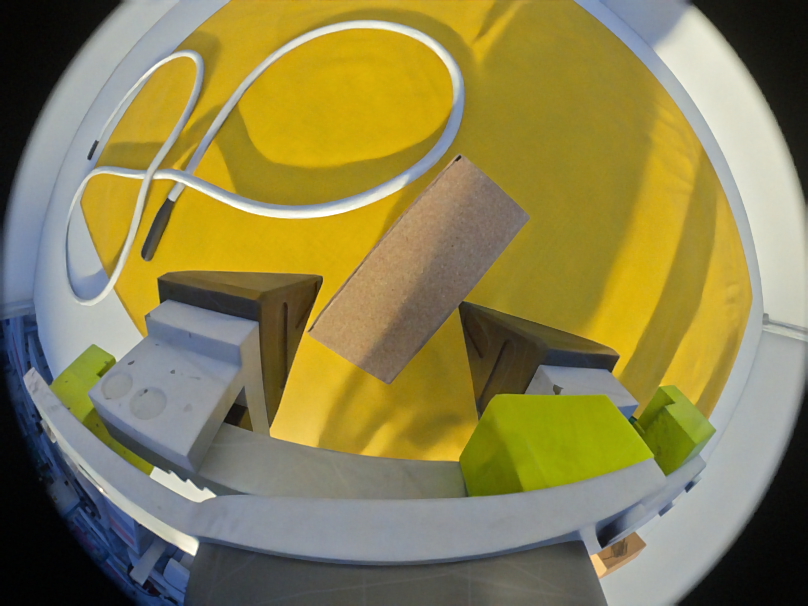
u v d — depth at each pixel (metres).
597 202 0.150
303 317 0.080
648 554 0.170
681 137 0.147
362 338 0.080
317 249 0.146
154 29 0.102
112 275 0.131
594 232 0.151
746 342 0.183
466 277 0.079
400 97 0.139
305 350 0.151
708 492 0.152
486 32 0.134
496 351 0.071
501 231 0.079
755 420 0.129
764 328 0.183
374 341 0.080
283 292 0.056
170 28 0.108
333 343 0.080
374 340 0.080
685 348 0.167
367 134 0.140
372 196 0.138
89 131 0.113
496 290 0.152
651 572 0.126
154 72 0.117
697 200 0.154
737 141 0.107
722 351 0.175
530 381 0.053
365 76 0.136
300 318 0.079
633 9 0.096
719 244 0.160
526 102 0.141
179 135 0.131
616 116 0.144
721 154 0.151
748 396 0.176
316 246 0.146
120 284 0.139
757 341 0.190
